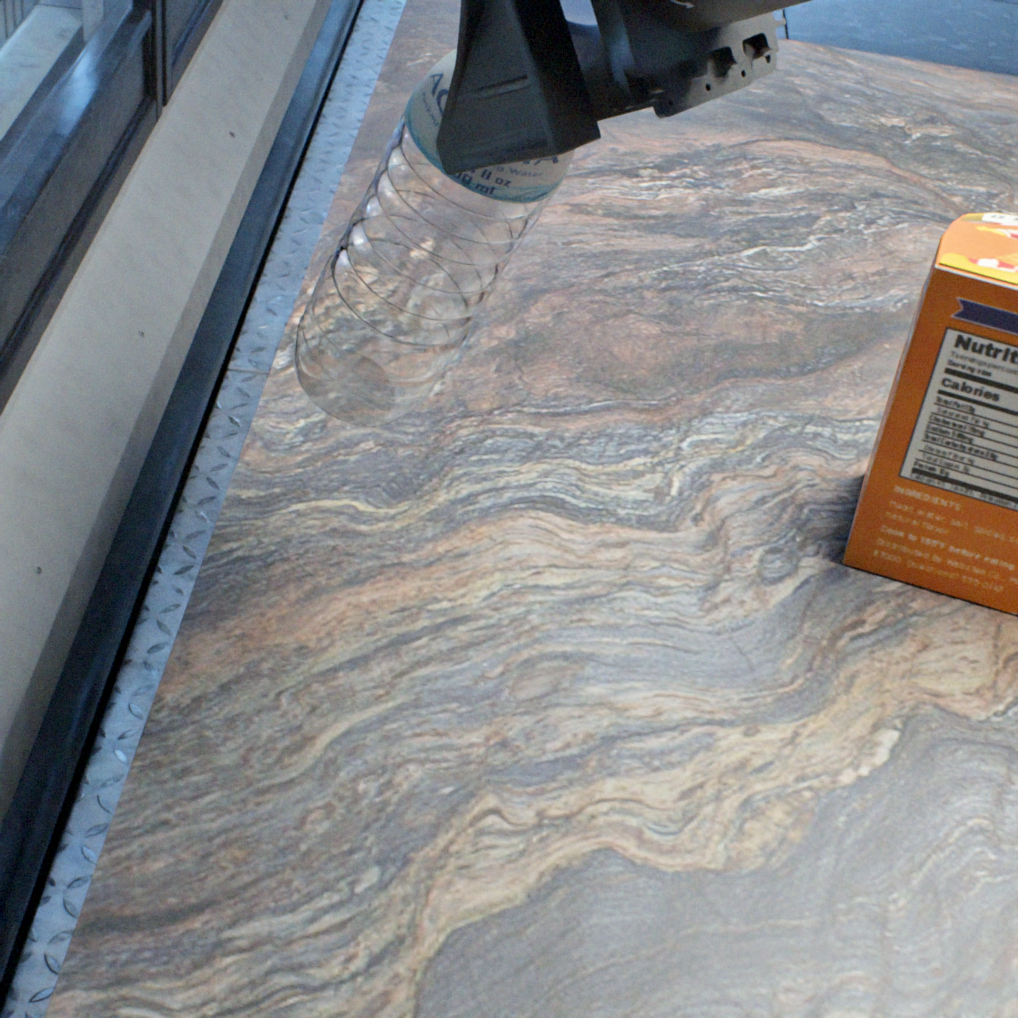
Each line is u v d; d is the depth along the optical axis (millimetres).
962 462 719
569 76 514
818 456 836
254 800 629
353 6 2478
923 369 698
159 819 616
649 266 959
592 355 883
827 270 979
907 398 709
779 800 658
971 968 604
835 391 883
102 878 593
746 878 626
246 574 724
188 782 632
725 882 624
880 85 1192
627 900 612
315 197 2094
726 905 615
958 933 616
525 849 625
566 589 740
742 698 700
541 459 809
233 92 1996
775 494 809
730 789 660
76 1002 553
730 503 799
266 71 2091
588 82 604
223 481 1652
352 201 978
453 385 848
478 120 556
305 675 682
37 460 1410
